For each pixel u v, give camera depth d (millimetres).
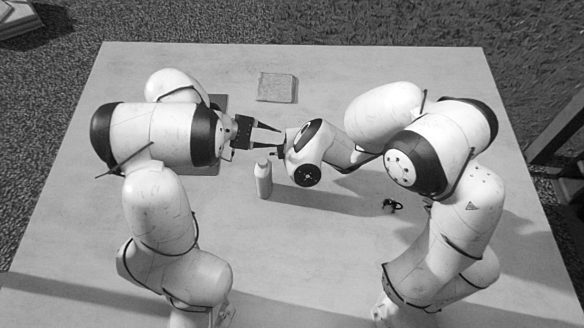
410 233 1255
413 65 1677
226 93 1575
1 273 1996
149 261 720
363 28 3084
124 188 624
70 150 1414
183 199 663
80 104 1533
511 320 1115
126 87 1586
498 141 1460
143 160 635
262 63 1672
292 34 3035
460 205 639
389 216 1286
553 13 3195
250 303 1130
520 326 1107
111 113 627
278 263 1195
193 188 1335
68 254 1204
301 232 1252
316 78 1628
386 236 1248
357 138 794
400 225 1269
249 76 1629
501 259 1212
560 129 2124
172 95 691
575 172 2276
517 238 1251
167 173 641
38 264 1186
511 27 3107
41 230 1246
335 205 1306
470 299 1145
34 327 1090
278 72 1644
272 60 1683
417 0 3287
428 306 830
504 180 1368
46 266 1183
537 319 1118
